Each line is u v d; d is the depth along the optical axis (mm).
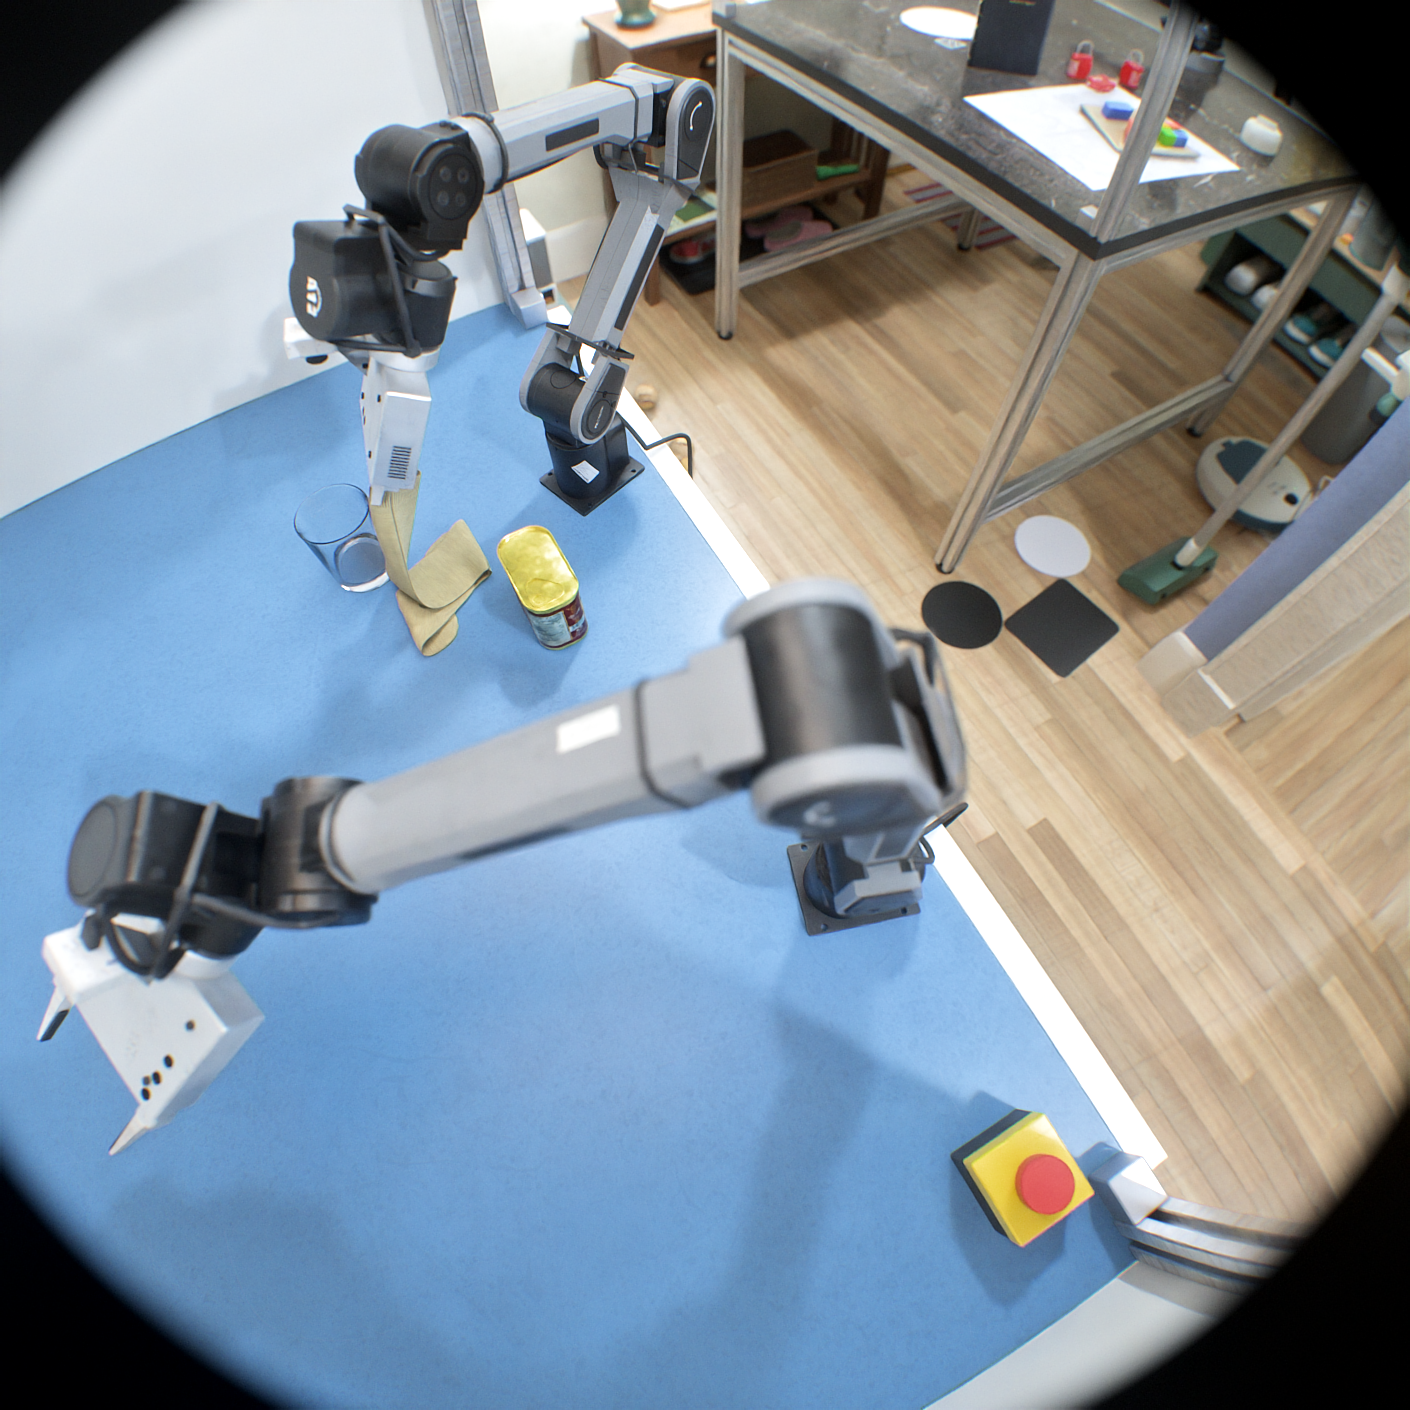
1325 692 1655
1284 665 1313
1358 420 1839
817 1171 536
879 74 1292
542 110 510
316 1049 584
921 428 2076
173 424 919
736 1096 563
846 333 2276
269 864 353
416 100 755
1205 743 1607
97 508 876
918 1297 490
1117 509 1926
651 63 1716
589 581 795
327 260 437
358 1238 517
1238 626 1396
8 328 708
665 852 656
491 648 759
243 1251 509
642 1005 597
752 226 2465
